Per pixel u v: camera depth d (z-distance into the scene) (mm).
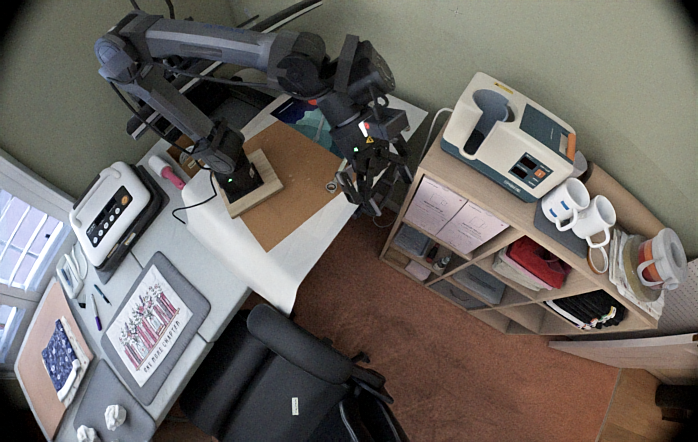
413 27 570
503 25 430
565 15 320
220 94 847
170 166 736
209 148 404
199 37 228
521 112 435
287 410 627
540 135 409
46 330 462
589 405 947
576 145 532
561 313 652
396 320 1256
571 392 1007
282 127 677
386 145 397
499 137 436
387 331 1232
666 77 239
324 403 648
